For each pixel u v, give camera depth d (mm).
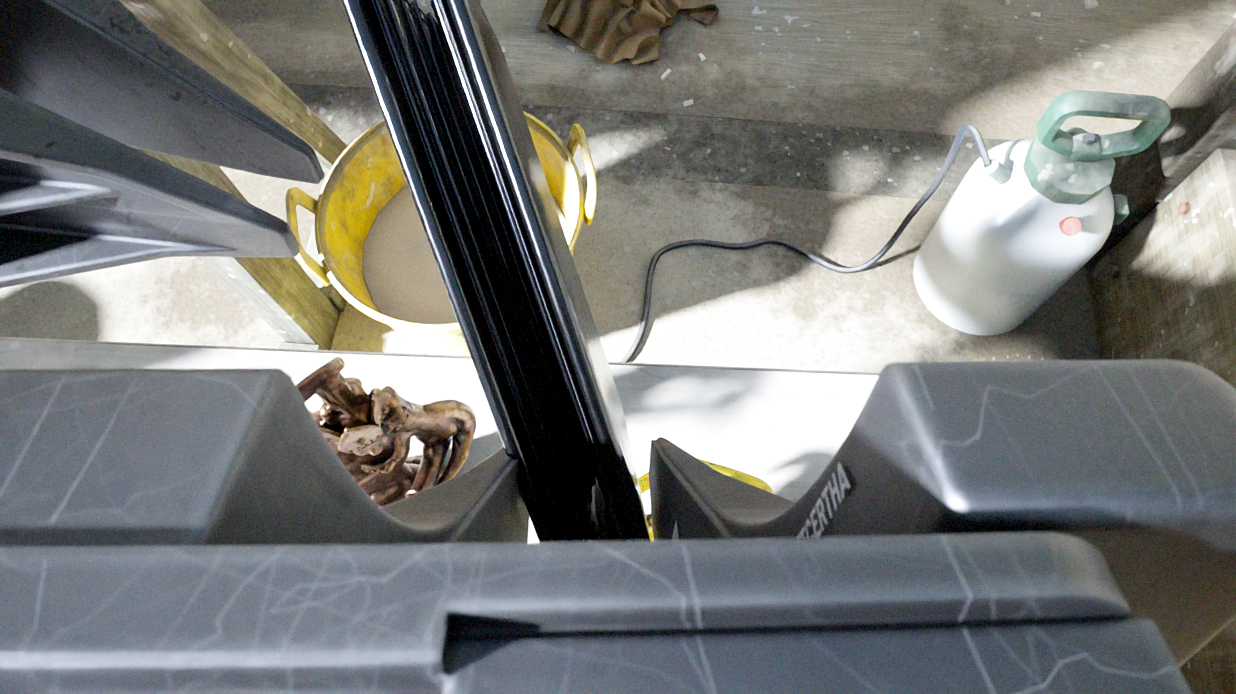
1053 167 890
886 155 1270
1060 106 819
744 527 79
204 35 813
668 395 427
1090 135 864
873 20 1376
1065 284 1173
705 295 1184
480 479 112
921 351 1140
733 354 1147
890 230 1217
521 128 152
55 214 167
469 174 149
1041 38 1352
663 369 432
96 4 149
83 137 144
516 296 157
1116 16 1367
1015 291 1012
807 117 1301
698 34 1375
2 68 166
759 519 84
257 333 1182
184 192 156
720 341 1155
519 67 1359
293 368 439
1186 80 939
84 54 156
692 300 1181
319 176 185
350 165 1016
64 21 147
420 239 1080
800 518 60
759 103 1315
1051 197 903
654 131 1301
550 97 1332
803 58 1348
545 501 137
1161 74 1316
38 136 139
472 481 111
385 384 434
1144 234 1038
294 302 1042
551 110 1323
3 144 135
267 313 1035
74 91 169
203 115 168
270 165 182
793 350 1146
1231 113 860
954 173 1254
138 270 1230
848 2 1394
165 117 172
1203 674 847
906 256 1199
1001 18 1371
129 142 185
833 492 51
